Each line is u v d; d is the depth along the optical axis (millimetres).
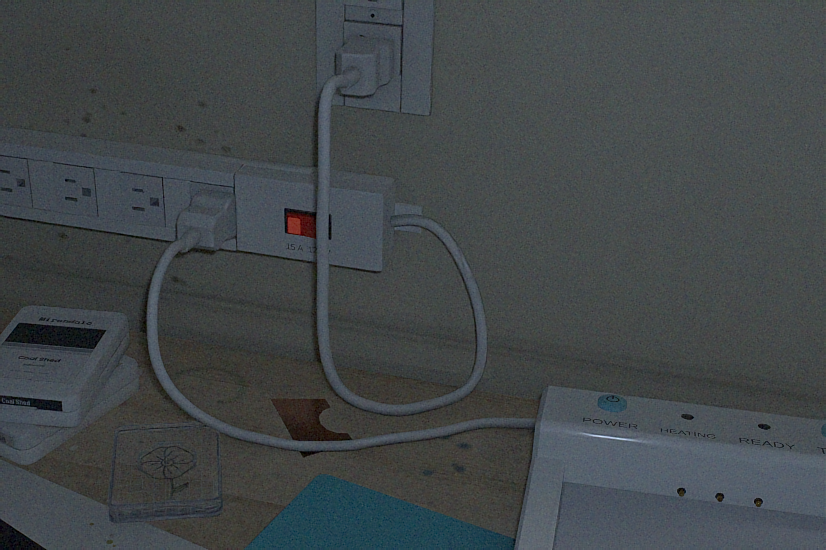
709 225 704
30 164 775
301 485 683
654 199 706
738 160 682
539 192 723
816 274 699
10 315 842
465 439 727
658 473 644
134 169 756
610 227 721
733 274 713
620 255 727
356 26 699
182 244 699
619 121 691
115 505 662
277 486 682
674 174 696
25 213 794
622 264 729
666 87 675
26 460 689
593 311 748
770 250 701
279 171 744
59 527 644
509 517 663
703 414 666
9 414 689
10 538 634
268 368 791
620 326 748
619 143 697
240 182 740
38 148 768
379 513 660
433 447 719
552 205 725
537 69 690
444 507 670
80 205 778
